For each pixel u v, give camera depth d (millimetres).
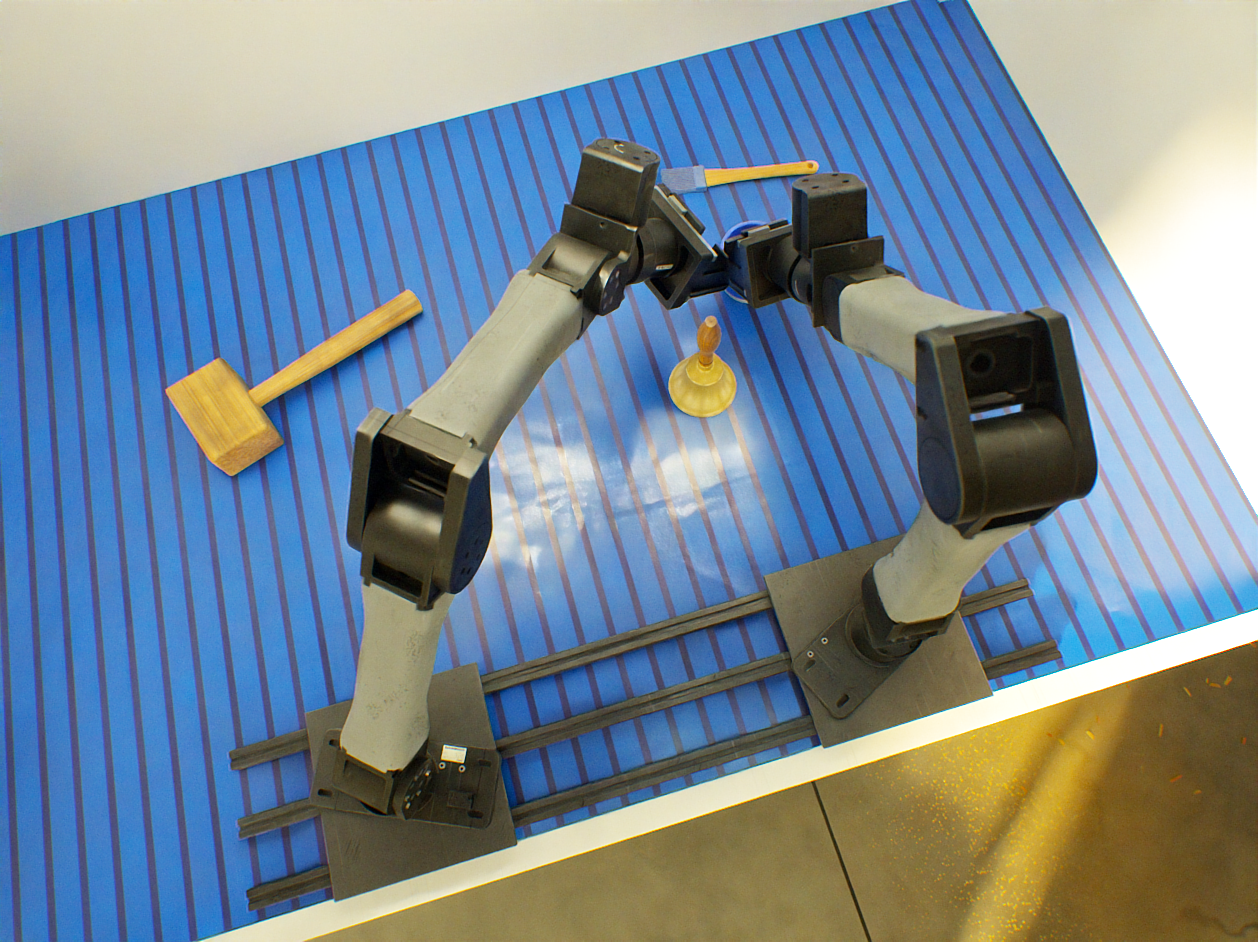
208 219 1056
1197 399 923
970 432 471
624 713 826
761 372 961
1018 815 1545
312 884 785
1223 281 844
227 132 1009
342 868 783
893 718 809
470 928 1516
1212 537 881
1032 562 880
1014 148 1048
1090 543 884
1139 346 955
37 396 984
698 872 1533
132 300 1022
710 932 1500
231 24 879
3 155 949
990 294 983
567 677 858
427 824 793
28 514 936
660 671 857
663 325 985
